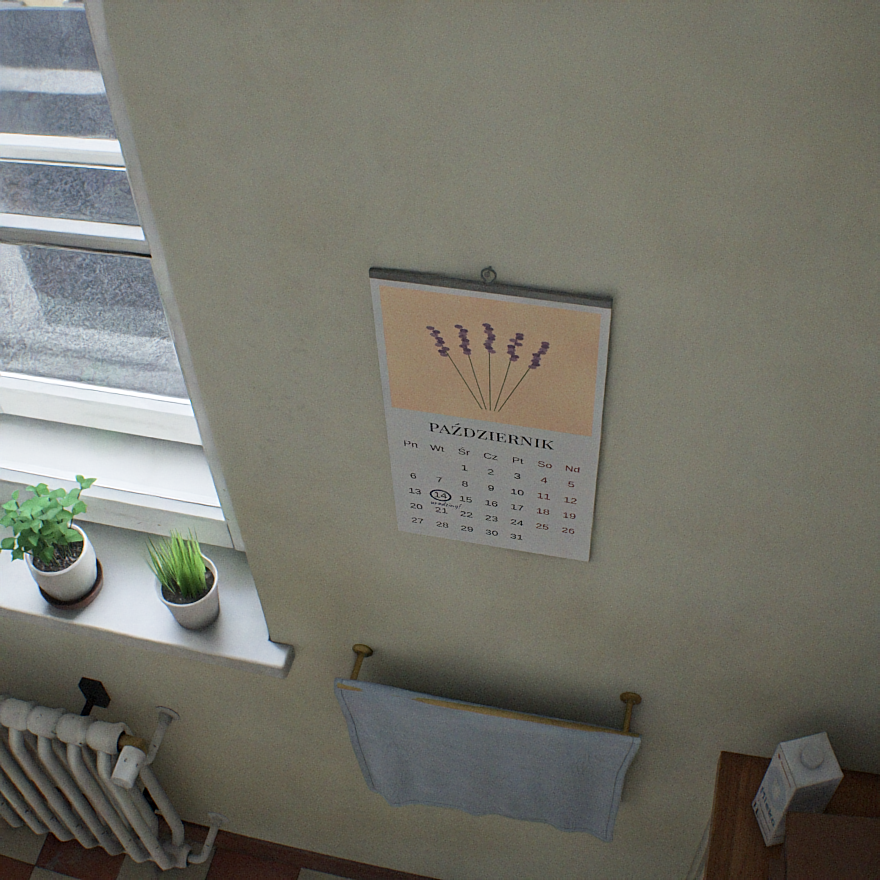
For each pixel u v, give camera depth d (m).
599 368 1.163
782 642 1.459
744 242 1.018
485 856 2.231
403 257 1.128
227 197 1.122
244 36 0.978
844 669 1.474
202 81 1.024
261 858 2.524
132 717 2.127
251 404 1.351
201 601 1.706
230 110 1.042
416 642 1.665
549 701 1.705
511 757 1.705
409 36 0.943
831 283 1.027
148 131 1.081
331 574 1.583
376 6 0.928
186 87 1.032
